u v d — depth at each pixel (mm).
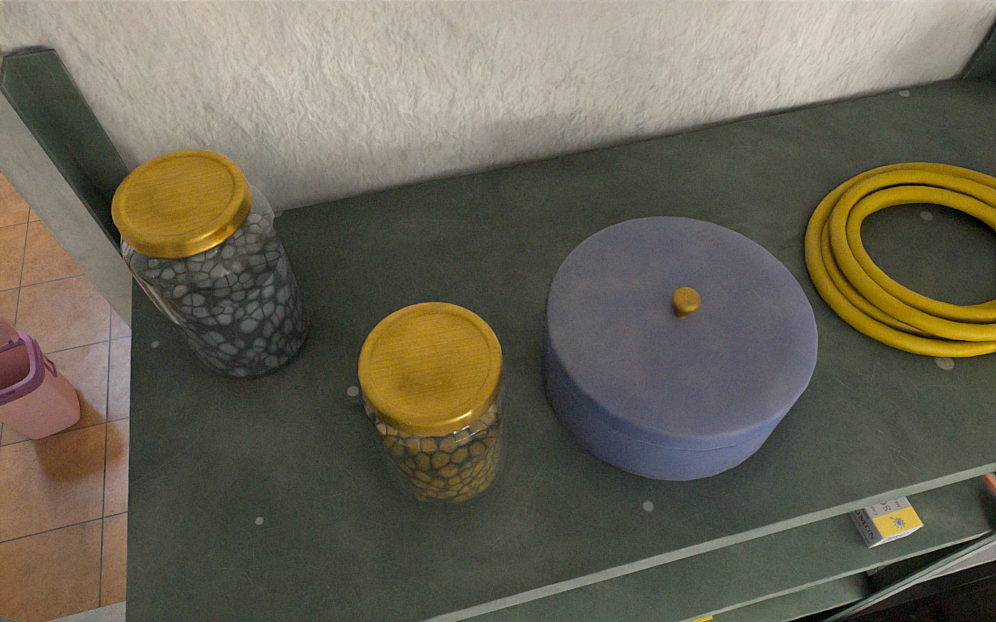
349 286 613
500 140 675
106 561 2076
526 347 578
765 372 473
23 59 487
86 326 2525
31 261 2687
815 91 731
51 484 2205
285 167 636
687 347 484
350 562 485
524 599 491
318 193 671
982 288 607
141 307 602
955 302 599
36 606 2009
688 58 651
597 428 490
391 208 661
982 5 692
